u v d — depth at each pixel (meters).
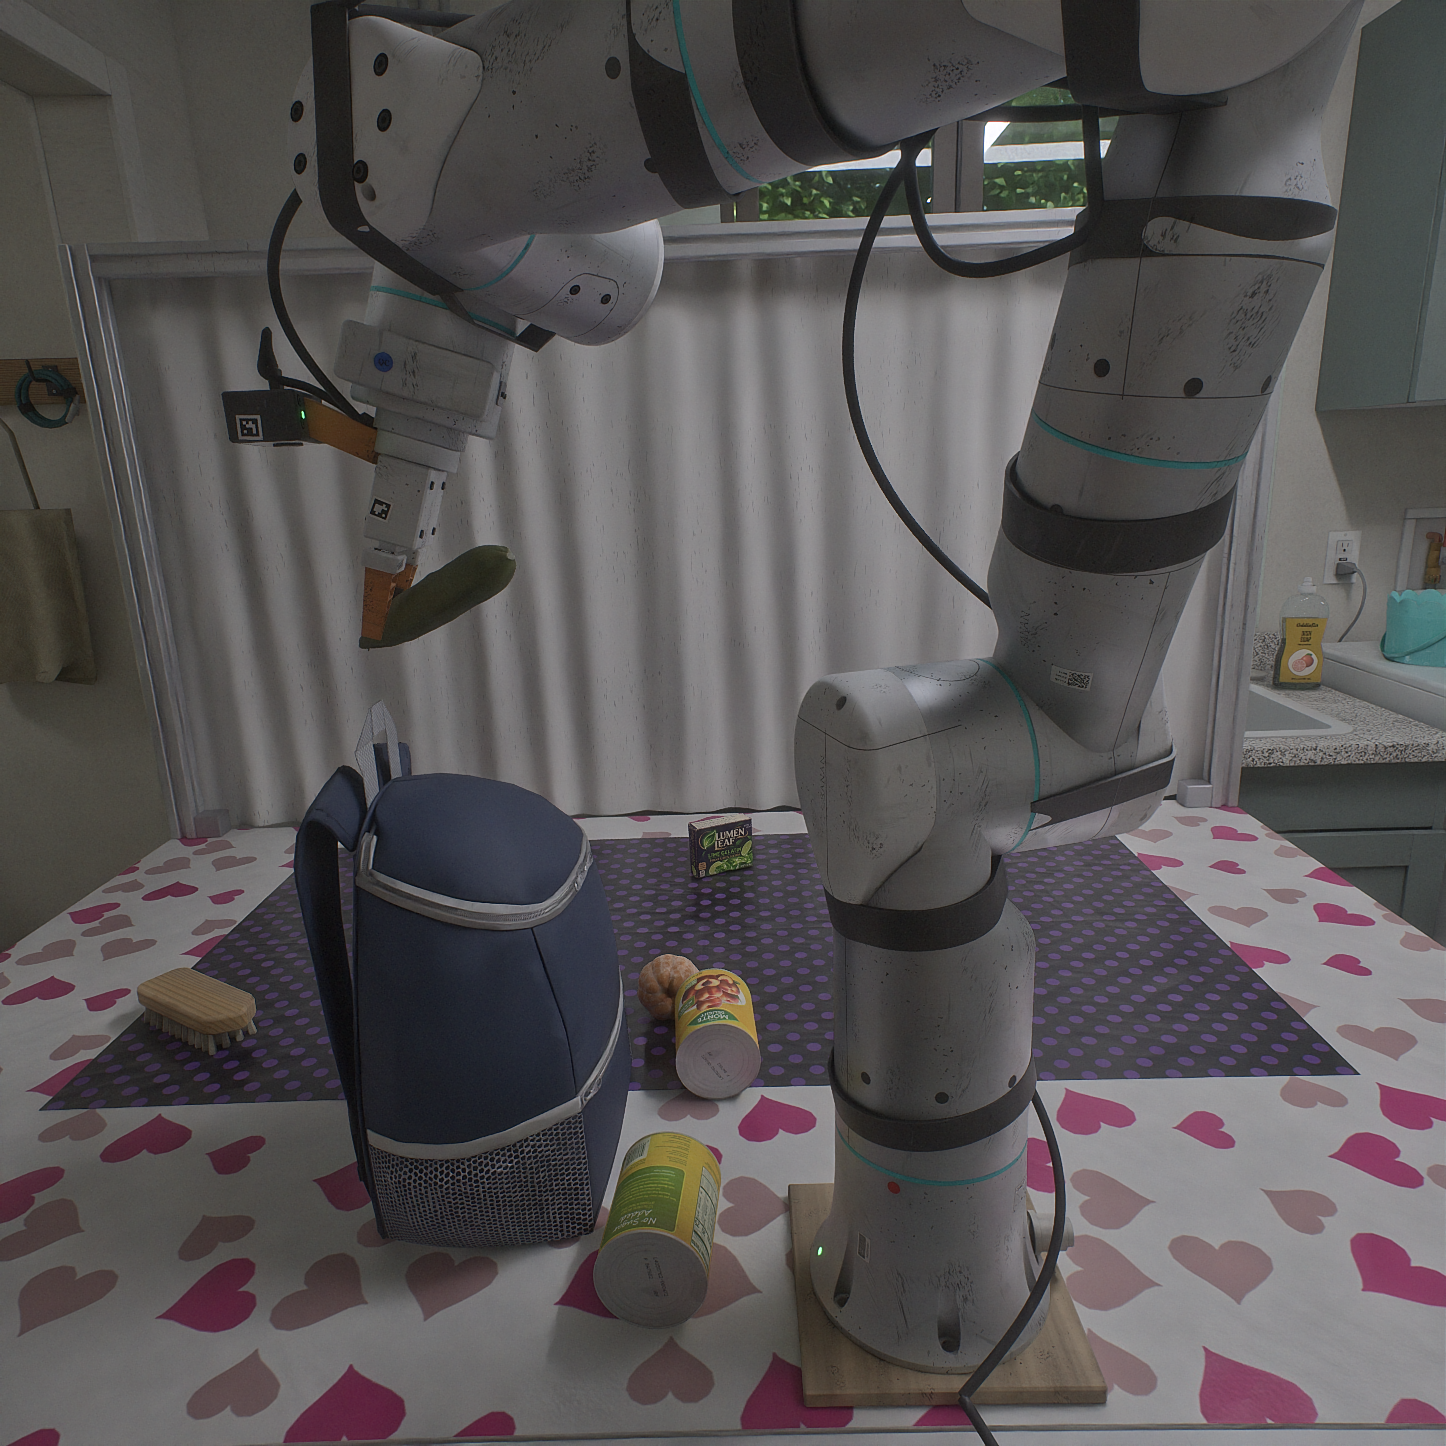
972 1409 0.593
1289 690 2.119
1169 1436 0.603
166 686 1.573
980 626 1.600
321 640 1.610
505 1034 0.709
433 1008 0.700
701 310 1.487
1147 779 0.585
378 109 0.488
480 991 0.703
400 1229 0.750
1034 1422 0.610
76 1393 0.656
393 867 0.720
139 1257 0.765
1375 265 1.973
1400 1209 0.769
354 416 0.696
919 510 1.562
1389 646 2.036
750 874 1.413
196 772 1.644
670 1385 0.642
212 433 1.537
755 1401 0.629
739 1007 0.941
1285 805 1.799
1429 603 1.940
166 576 1.592
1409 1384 0.630
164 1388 0.656
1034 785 0.565
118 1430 0.630
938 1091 0.600
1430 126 1.818
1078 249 0.459
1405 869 1.816
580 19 0.438
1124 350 0.450
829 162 0.449
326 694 1.638
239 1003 1.035
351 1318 0.702
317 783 1.676
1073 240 0.445
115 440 1.481
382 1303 0.713
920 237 0.485
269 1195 0.823
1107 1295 0.698
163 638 1.564
